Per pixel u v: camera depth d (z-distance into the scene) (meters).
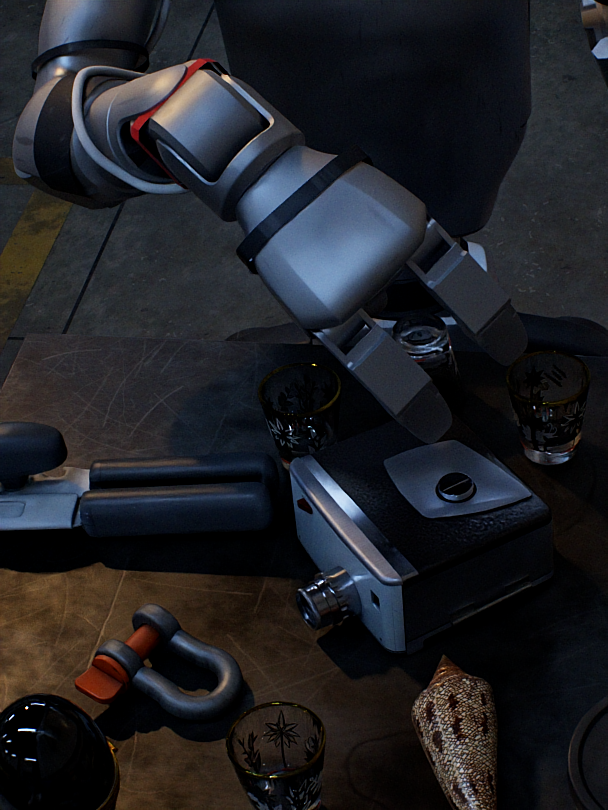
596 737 0.930
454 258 1.025
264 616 1.114
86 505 1.156
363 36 1.261
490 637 1.085
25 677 1.097
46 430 1.167
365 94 1.296
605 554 1.124
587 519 1.146
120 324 2.753
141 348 1.308
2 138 3.152
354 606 1.083
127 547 1.167
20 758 0.923
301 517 1.129
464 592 1.074
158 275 2.830
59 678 1.094
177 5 3.422
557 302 2.693
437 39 1.264
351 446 1.129
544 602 1.100
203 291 2.791
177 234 2.902
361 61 1.277
